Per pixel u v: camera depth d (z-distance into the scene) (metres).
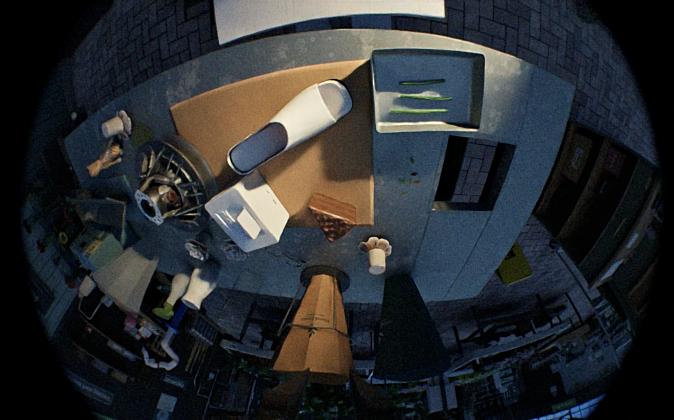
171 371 2.296
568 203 1.113
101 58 0.738
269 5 0.237
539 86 0.250
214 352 3.723
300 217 0.485
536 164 0.346
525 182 0.377
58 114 0.691
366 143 0.369
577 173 0.879
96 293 1.330
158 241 0.621
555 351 3.331
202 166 0.405
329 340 0.410
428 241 0.505
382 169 0.398
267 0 0.231
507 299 2.368
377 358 0.400
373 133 0.357
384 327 0.460
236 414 3.803
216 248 0.592
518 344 1.716
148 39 0.778
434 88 0.295
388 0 0.227
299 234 0.519
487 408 6.765
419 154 0.372
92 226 0.512
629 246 0.416
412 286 0.544
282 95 0.324
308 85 0.313
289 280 0.653
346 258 0.562
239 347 1.976
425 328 0.407
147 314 1.837
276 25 0.261
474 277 0.595
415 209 0.448
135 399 1.283
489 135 0.330
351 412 4.312
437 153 0.367
